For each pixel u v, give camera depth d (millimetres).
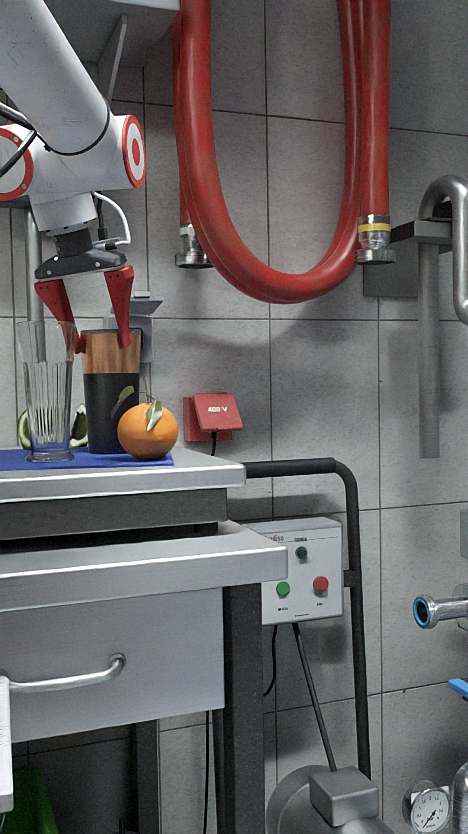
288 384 1621
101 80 1433
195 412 1508
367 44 1466
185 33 1314
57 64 729
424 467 1740
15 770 1344
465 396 1768
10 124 1005
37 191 938
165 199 1519
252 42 1564
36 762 1481
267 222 1592
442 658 1777
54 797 1495
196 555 910
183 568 902
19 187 912
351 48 1577
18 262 1431
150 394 1526
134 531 1055
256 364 1596
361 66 1536
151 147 1505
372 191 1469
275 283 1416
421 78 1696
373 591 1709
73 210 1032
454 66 1723
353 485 1607
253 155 1575
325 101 1623
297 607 1498
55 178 912
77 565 869
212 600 945
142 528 1075
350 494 1607
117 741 1532
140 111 1495
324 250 1636
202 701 946
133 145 910
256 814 973
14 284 1431
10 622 867
